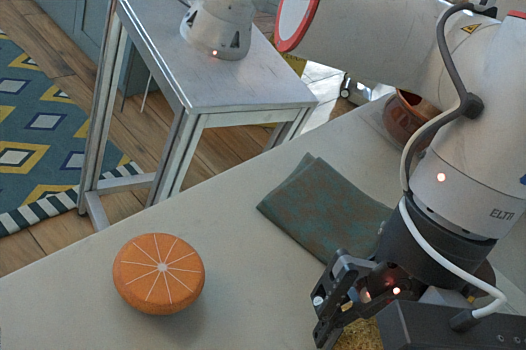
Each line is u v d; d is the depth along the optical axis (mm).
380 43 312
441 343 262
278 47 338
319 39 304
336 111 2555
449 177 288
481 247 297
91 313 334
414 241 310
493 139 267
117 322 337
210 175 1756
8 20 1942
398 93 677
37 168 1444
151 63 797
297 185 521
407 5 310
